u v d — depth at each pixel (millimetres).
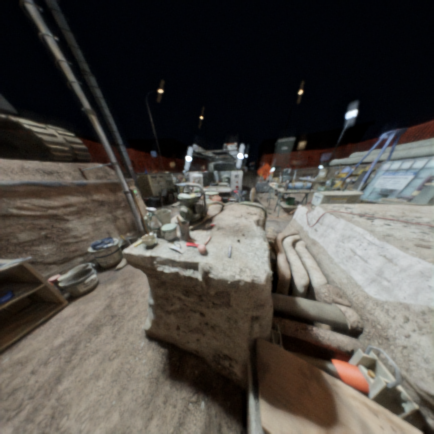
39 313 1416
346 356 931
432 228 1011
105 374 1021
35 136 1959
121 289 1585
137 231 2684
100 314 1360
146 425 853
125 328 1227
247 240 937
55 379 1054
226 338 853
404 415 696
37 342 1255
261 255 773
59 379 1049
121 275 1784
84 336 1224
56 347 1199
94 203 2018
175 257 775
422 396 668
